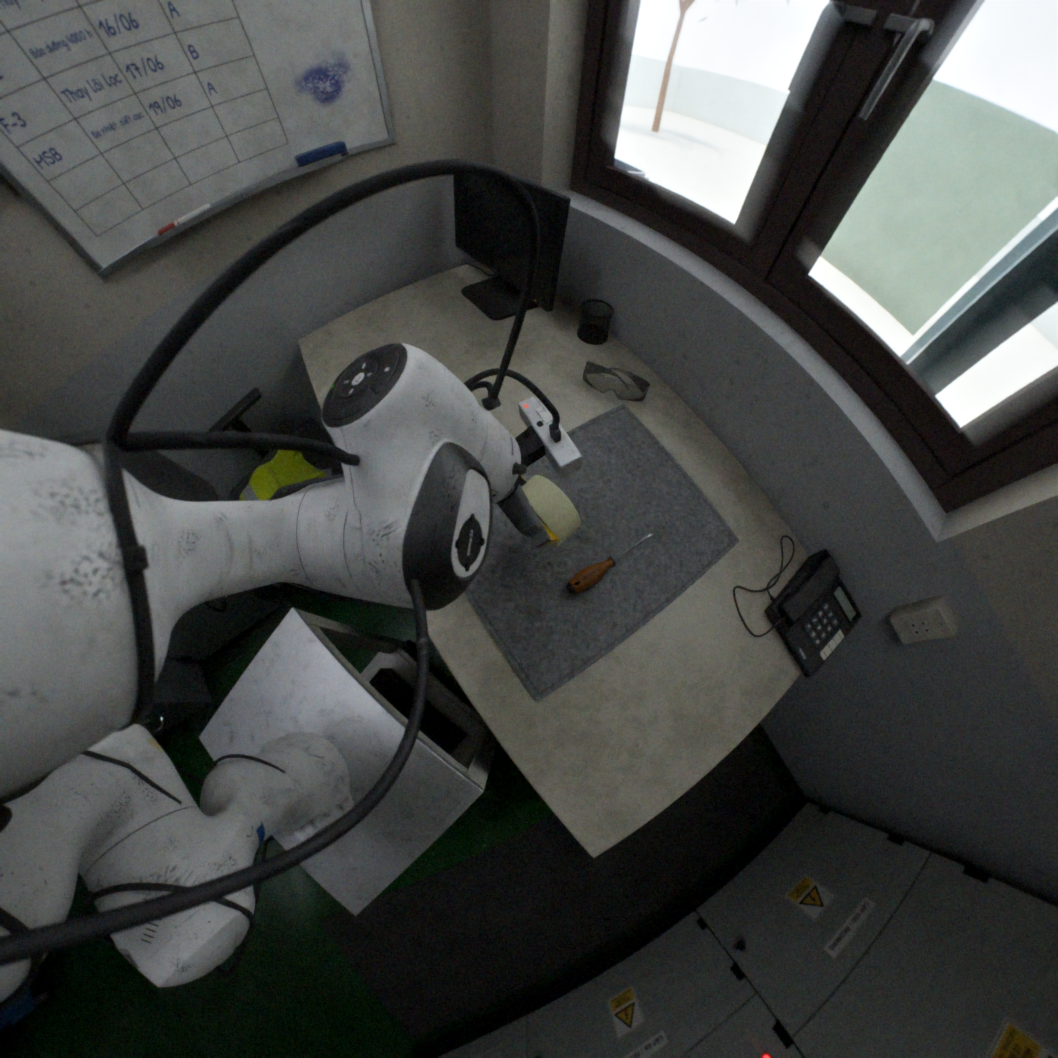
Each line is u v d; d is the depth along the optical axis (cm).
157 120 25.2
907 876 43.2
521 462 36.9
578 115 51.6
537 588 63.2
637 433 75.5
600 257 72.4
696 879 93.7
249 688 50.5
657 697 56.9
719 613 62.4
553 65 39.3
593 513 68.5
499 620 61.1
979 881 30.4
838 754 77.7
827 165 27.8
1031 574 23.1
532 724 55.2
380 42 33.7
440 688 105.7
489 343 85.2
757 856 88.1
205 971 10.5
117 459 6.2
